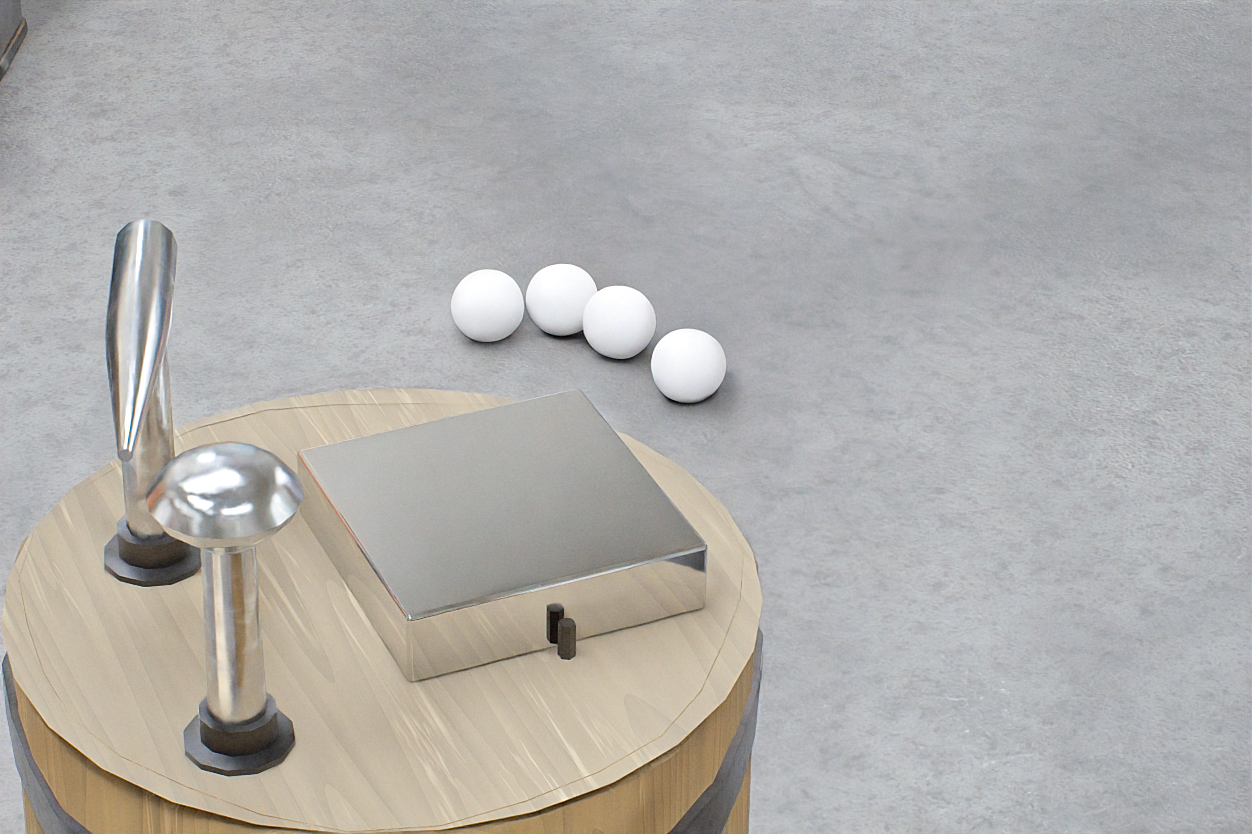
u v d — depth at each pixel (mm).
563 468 1862
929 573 2828
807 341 3153
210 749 1700
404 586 1761
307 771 1698
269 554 1862
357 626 1805
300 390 3060
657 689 1763
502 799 1681
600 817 1706
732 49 3690
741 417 3035
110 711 1737
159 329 1752
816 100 3586
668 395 3032
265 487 1613
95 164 3430
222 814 1667
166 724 1729
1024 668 2714
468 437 1887
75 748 1724
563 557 1787
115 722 1729
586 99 3578
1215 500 2932
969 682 2697
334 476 1850
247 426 1976
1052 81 3637
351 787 1687
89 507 1900
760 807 2555
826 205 3384
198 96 3566
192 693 1752
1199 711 2669
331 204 3366
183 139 3481
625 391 3069
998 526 2891
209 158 3446
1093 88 3624
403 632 1749
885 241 3322
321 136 3493
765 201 3389
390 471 1856
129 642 1789
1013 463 2977
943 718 2655
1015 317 3199
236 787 1685
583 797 1695
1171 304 3226
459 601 1750
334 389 3063
